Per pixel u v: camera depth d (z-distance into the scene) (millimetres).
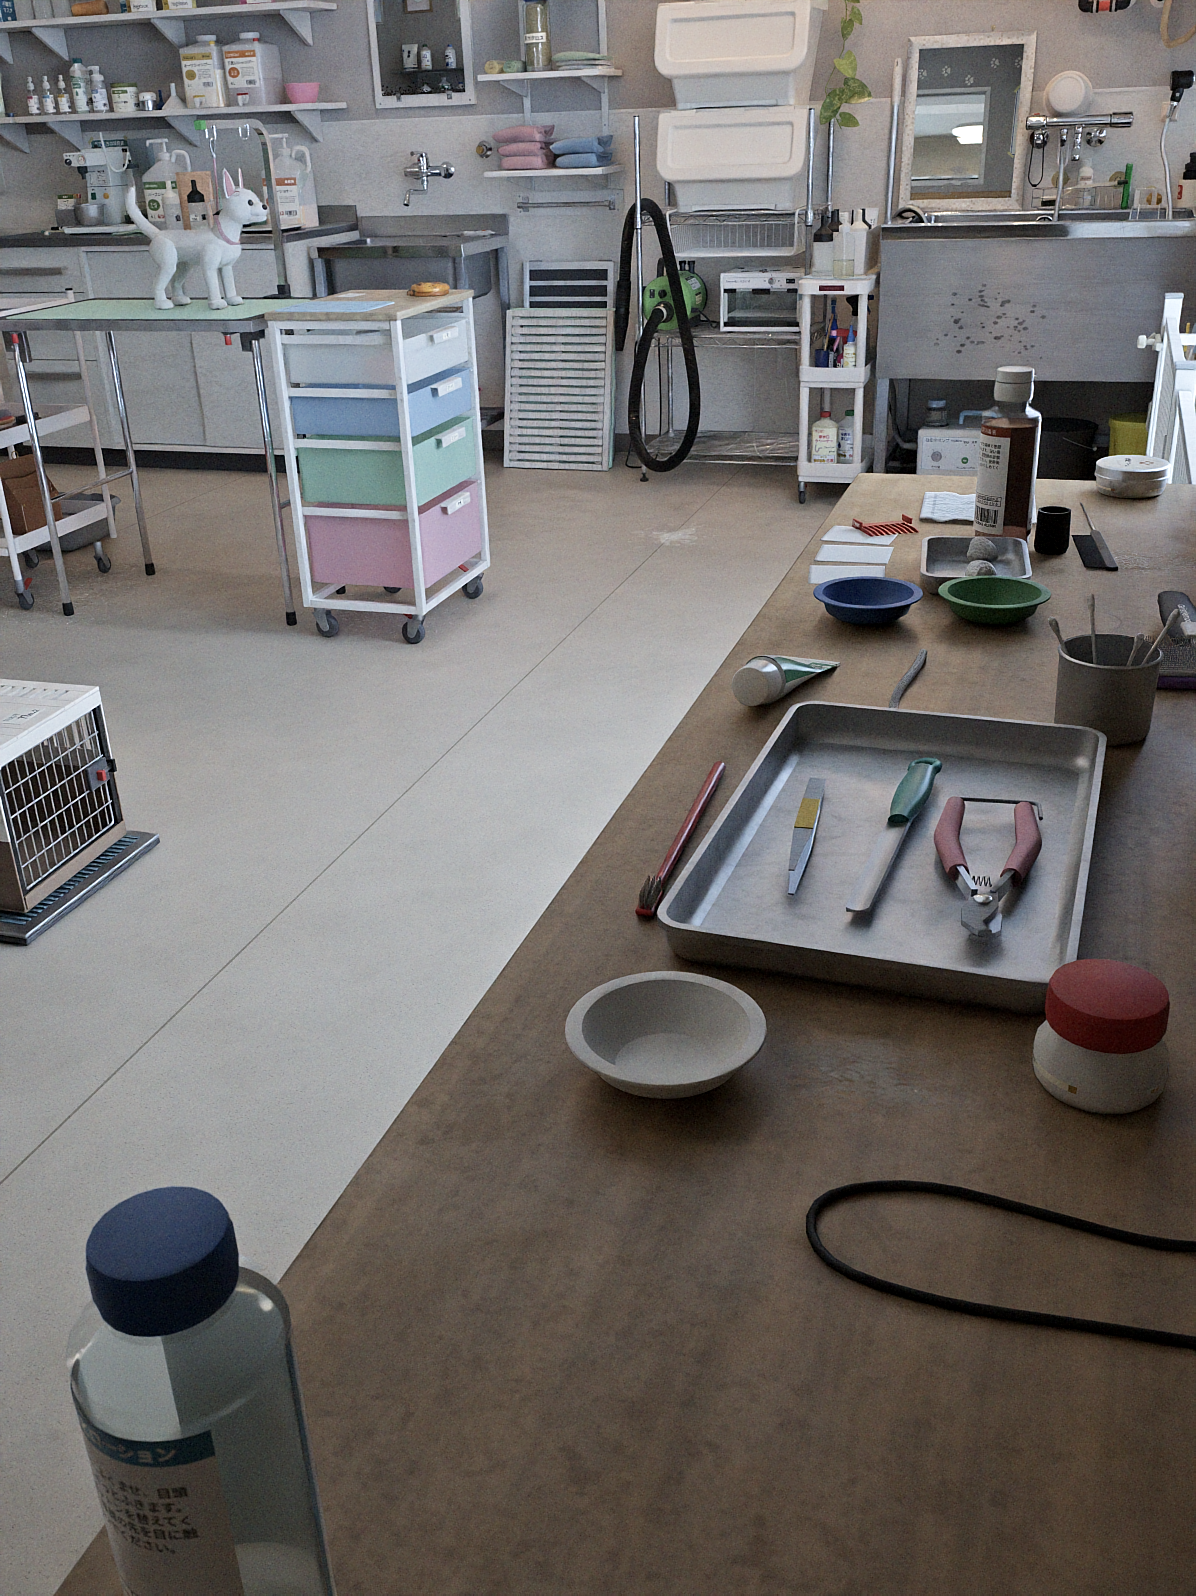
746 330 4913
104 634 3836
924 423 4801
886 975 606
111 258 5362
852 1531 384
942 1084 557
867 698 920
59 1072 2051
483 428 5359
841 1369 434
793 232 5071
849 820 762
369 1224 499
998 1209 493
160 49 5517
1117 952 638
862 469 4711
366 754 3041
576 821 2715
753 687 891
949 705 904
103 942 2376
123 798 2887
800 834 722
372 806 2808
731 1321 452
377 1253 486
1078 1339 441
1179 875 698
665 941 661
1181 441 2058
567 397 5331
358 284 5227
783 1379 431
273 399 5374
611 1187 511
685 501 4895
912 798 752
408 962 2283
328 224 5465
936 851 727
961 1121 536
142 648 3720
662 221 4744
